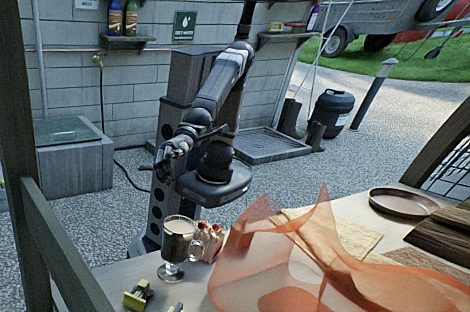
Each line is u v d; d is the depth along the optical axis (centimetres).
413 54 695.4
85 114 281.0
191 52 119.1
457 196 145.3
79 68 259.3
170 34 277.5
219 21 291.3
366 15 711.8
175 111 127.9
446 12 727.9
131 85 285.6
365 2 710.4
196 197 139.3
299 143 342.5
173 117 129.6
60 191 239.6
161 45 279.3
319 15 772.8
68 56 251.2
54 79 255.4
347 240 99.3
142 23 264.4
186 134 87.2
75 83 263.9
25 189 54.7
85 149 230.7
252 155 310.1
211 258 88.5
